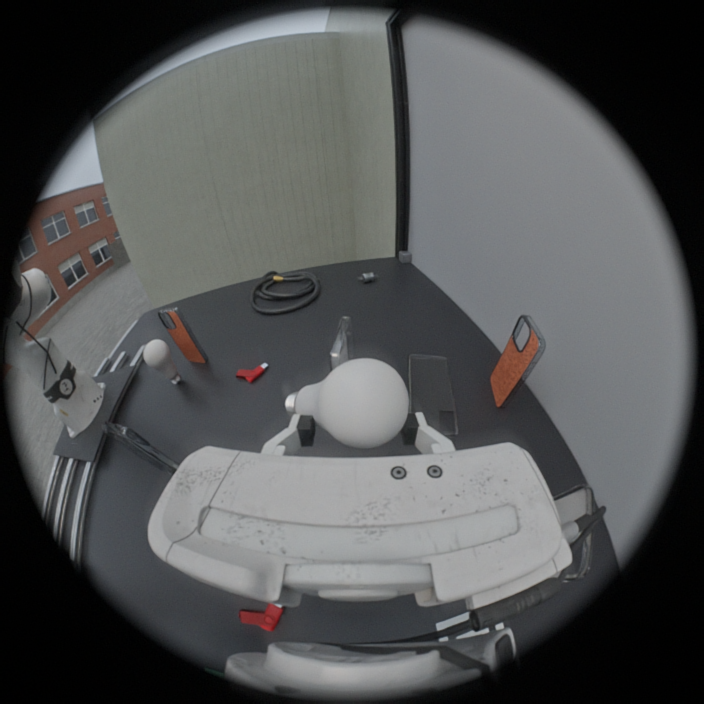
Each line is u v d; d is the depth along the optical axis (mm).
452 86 230
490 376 374
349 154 1604
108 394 361
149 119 759
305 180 1720
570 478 206
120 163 924
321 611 144
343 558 62
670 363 73
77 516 137
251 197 1714
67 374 245
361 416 116
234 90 898
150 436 315
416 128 437
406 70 308
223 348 491
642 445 104
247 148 1367
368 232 1698
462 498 78
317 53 769
